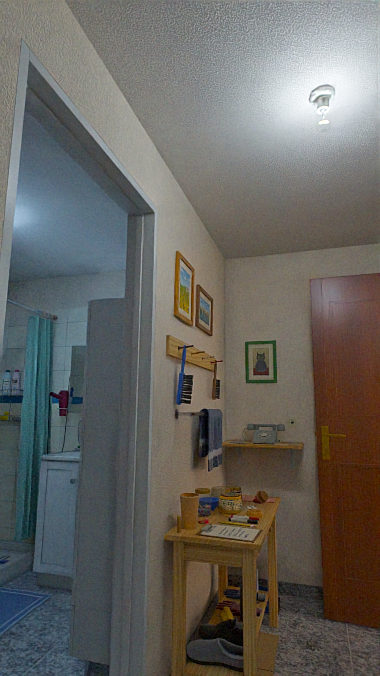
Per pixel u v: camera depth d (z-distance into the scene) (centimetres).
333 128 163.2
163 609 162.3
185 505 169.4
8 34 90.8
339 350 244.9
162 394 171.3
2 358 353.2
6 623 215.0
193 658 159.8
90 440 187.2
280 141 171.4
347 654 192.8
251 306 293.9
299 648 197.3
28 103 111.4
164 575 164.9
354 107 151.8
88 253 297.0
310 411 269.3
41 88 106.1
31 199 220.9
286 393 276.0
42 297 352.0
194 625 199.0
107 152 133.5
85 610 174.1
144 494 152.7
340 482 232.2
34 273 342.2
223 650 157.8
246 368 285.4
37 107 111.2
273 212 232.9
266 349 283.9
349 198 216.8
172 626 157.9
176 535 160.6
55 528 263.3
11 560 278.5
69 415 323.4
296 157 182.1
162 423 169.9
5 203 87.8
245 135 167.8
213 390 239.3
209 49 128.0
